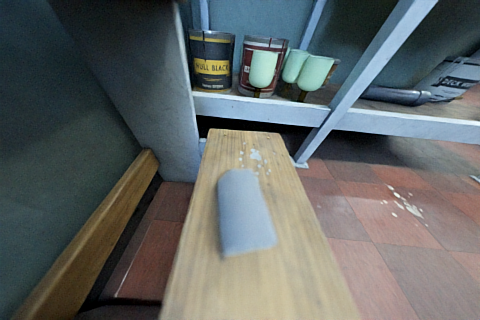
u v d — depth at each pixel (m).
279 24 0.601
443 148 0.741
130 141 0.315
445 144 0.776
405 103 0.542
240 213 0.116
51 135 0.177
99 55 0.179
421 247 0.360
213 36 0.350
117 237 0.236
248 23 0.607
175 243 0.323
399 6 0.234
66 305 0.163
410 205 0.454
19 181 0.154
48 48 0.166
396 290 0.292
